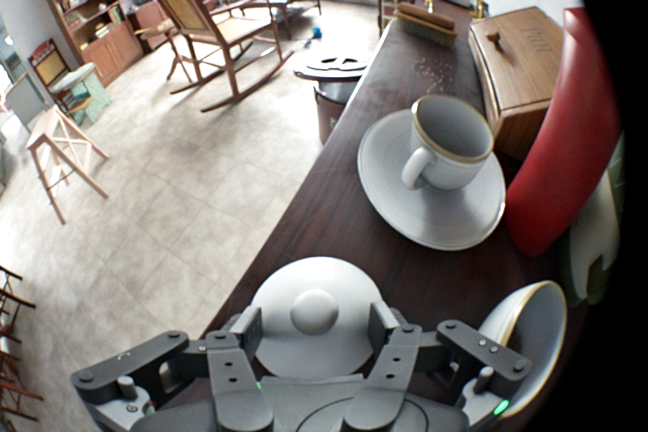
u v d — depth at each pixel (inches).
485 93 8.03
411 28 13.44
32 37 71.31
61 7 74.87
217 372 2.27
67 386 28.72
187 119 71.89
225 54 60.29
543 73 3.99
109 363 2.27
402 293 5.42
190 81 85.59
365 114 9.53
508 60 6.27
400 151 7.72
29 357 32.45
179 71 95.19
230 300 6.46
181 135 67.90
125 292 42.99
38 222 62.81
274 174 52.64
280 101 66.99
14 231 64.33
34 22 68.02
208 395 4.80
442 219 5.90
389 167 7.38
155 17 111.73
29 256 54.59
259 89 72.76
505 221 5.31
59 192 68.61
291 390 2.13
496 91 6.46
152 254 47.29
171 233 49.43
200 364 3.26
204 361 3.28
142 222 52.79
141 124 77.36
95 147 66.23
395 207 6.36
